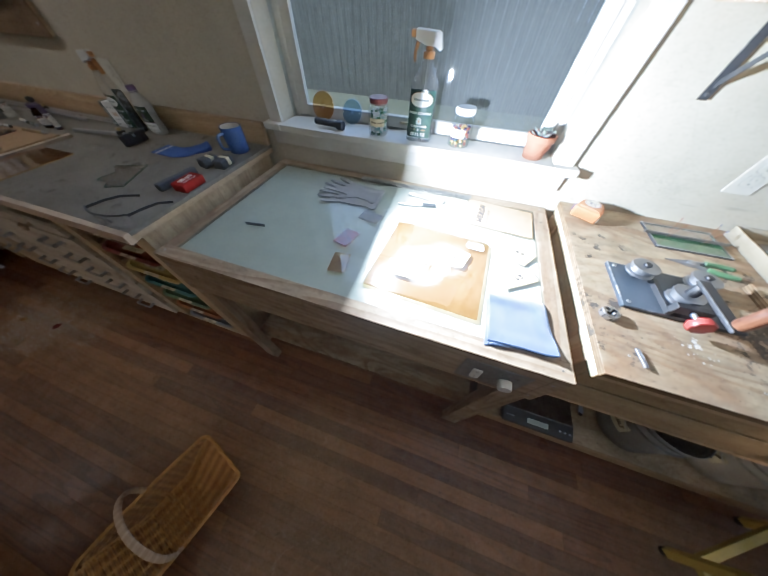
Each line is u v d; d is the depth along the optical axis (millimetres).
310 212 803
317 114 978
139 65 959
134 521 877
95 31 910
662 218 778
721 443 599
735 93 539
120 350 1342
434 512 950
